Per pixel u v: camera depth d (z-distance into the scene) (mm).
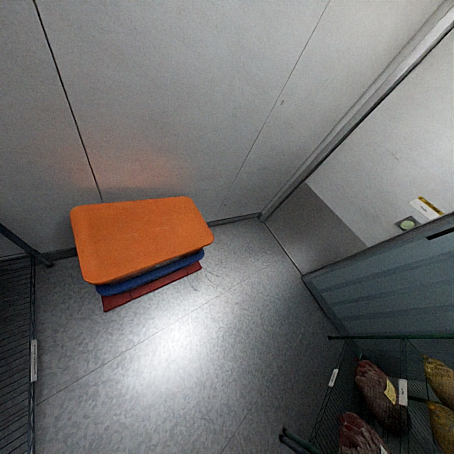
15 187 527
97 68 407
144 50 422
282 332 1266
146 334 876
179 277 1028
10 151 452
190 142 717
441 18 795
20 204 576
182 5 393
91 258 544
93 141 531
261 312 1287
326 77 802
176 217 827
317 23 581
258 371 1020
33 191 563
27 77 366
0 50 324
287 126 958
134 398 722
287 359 1153
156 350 855
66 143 500
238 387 922
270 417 907
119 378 737
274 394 984
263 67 610
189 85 537
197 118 643
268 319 1278
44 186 567
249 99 689
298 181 1569
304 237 1685
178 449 693
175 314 998
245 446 792
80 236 566
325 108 999
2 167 471
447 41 815
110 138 548
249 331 1149
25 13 307
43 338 706
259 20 490
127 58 419
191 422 758
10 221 607
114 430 649
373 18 670
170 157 728
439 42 834
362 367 1055
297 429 931
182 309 1033
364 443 731
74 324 774
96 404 666
